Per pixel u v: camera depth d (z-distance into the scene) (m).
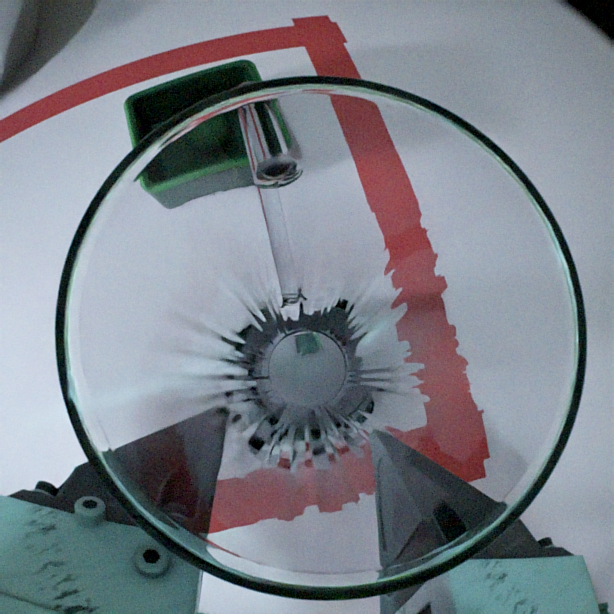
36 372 0.232
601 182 0.221
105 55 0.233
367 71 0.227
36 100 0.234
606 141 0.220
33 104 0.234
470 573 0.081
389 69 0.226
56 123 0.233
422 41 0.225
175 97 0.207
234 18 0.230
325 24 0.227
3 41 0.182
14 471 0.232
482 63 0.224
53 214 0.232
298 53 0.228
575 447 0.222
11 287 0.233
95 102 0.232
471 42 0.224
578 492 0.222
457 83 0.225
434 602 0.084
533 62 0.222
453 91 0.225
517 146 0.223
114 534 0.076
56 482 0.231
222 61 0.230
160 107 0.212
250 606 0.228
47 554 0.069
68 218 0.232
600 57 0.219
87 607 0.064
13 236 0.233
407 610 0.095
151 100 0.203
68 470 0.231
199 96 0.213
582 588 0.079
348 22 0.227
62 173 0.233
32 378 0.232
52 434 0.231
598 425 0.221
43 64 0.235
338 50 0.227
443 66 0.225
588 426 0.222
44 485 0.084
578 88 0.221
